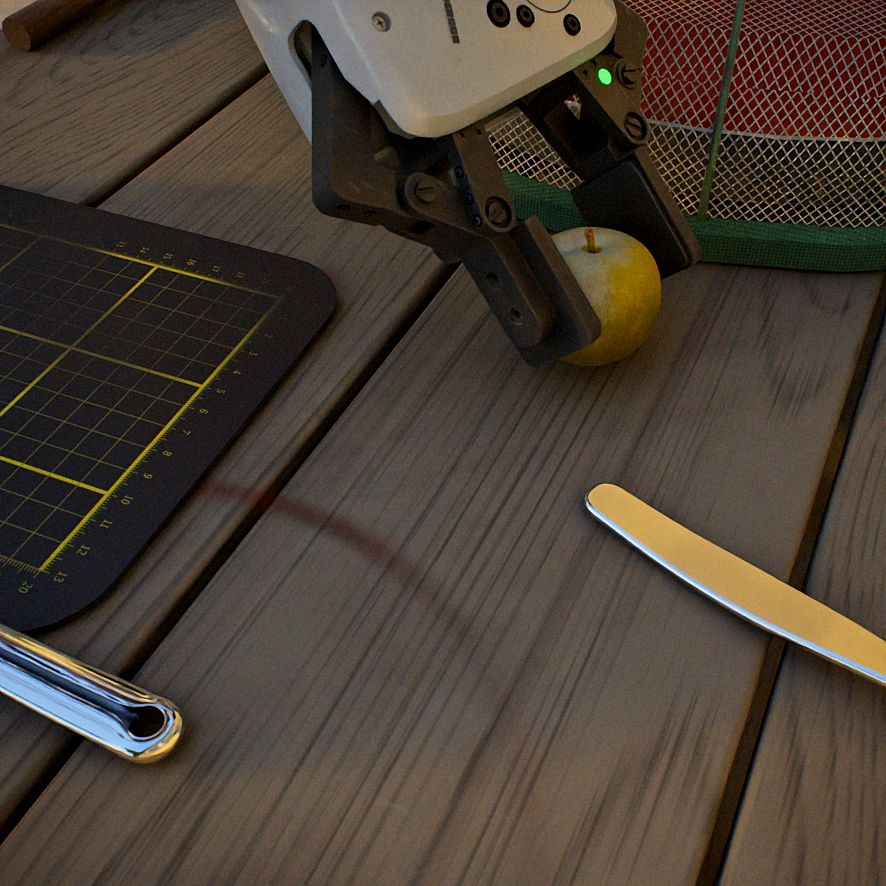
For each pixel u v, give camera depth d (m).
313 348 0.363
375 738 0.257
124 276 0.386
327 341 0.365
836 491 0.316
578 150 0.356
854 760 0.254
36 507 0.307
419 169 0.318
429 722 0.260
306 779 0.250
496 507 0.310
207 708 0.263
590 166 0.351
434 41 0.294
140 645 0.279
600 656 0.274
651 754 0.254
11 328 0.365
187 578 0.293
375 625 0.281
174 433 0.328
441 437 0.331
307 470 0.321
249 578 0.292
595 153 0.347
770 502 0.311
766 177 0.408
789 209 0.381
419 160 0.317
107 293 0.379
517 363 0.356
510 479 0.318
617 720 0.261
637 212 0.345
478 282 0.323
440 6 0.296
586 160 0.351
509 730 0.259
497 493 0.314
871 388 0.347
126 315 0.370
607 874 0.234
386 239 0.409
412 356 0.358
